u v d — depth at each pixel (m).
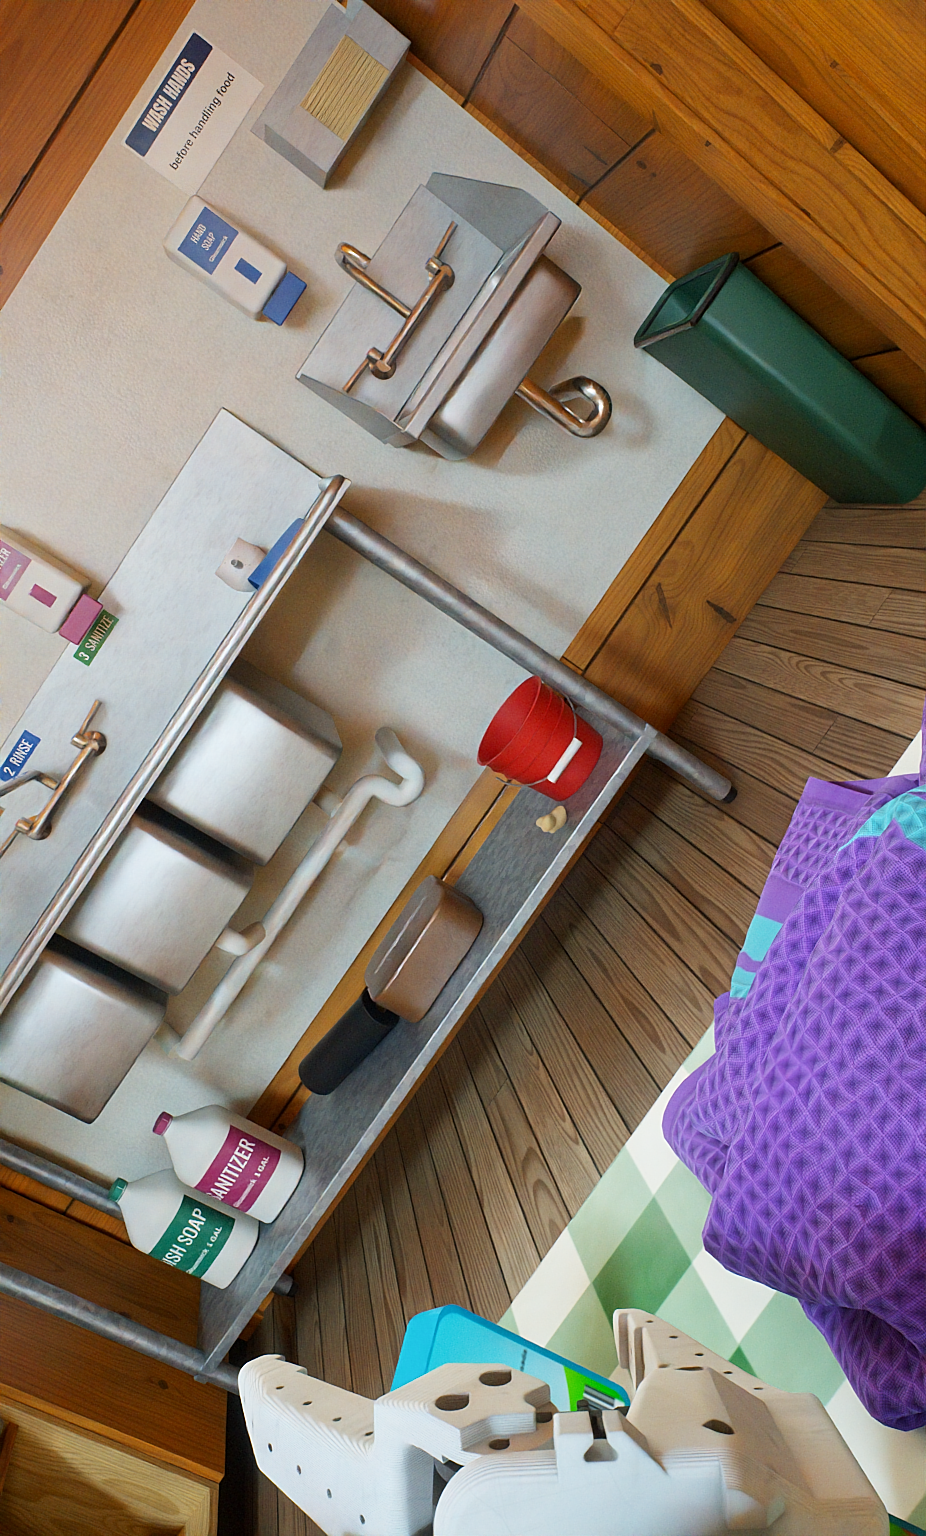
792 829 0.444
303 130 2.039
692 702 2.515
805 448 2.247
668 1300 0.388
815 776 1.932
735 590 2.507
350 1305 2.298
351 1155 2.117
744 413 2.279
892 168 1.763
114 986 1.997
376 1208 2.446
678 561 2.469
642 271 2.315
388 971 2.183
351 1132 2.171
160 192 2.116
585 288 2.300
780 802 1.980
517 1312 0.458
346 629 2.350
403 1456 0.185
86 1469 2.036
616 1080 1.930
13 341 2.121
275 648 2.330
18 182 2.079
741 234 1.992
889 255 1.827
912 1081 0.282
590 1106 1.954
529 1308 0.453
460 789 2.468
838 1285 0.279
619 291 2.314
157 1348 2.124
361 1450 0.192
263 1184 2.227
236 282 2.076
